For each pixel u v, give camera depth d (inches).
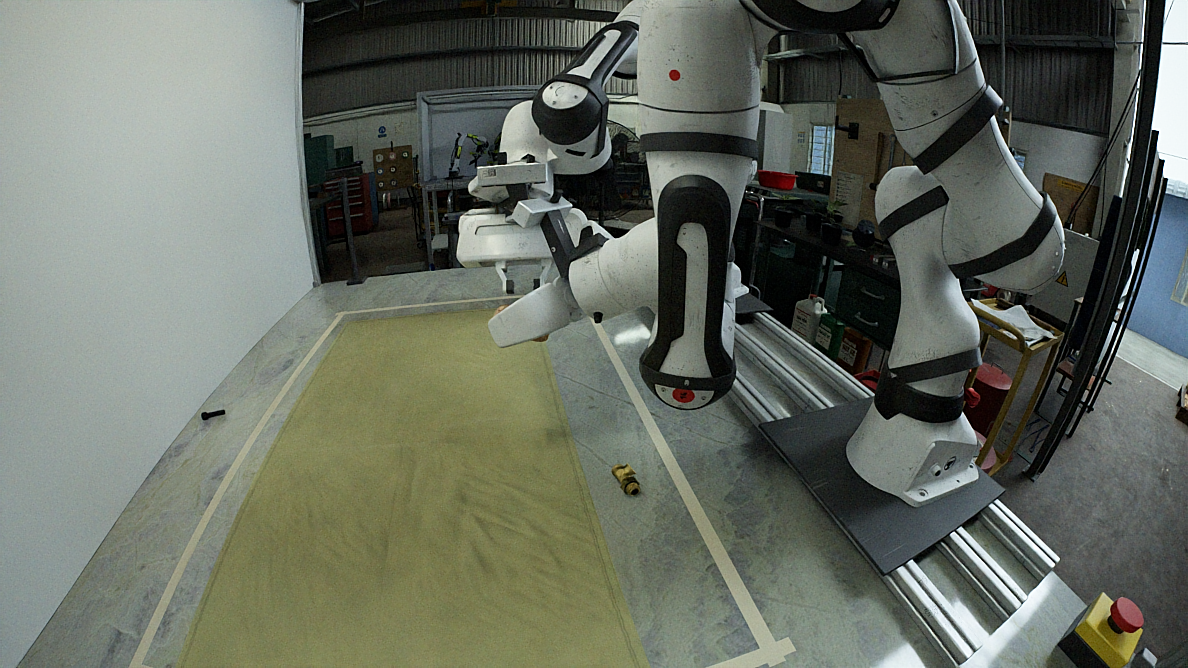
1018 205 9.96
